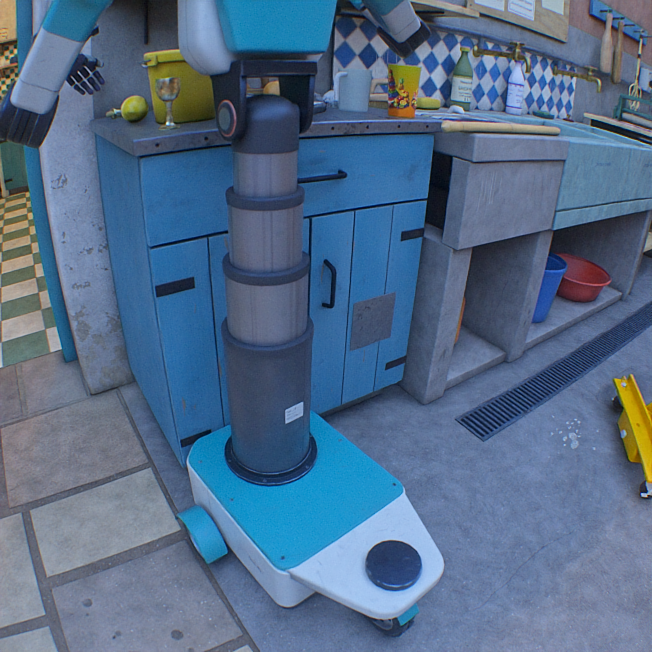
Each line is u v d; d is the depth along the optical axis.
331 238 1.070
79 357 1.490
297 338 0.817
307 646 0.842
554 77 1.993
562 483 1.209
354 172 1.020
